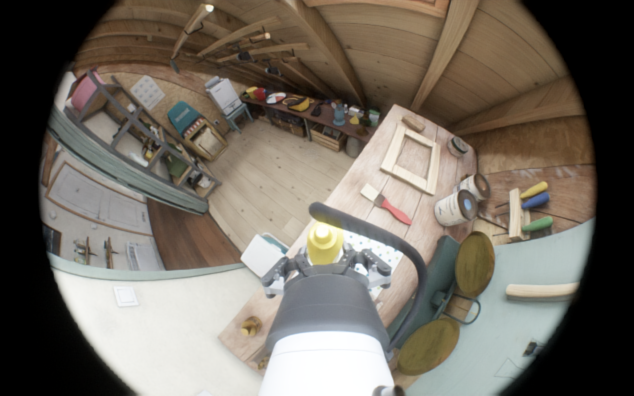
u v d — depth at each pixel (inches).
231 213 54.58
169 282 12.63
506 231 7.21
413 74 19.94
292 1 8.05
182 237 51.21
